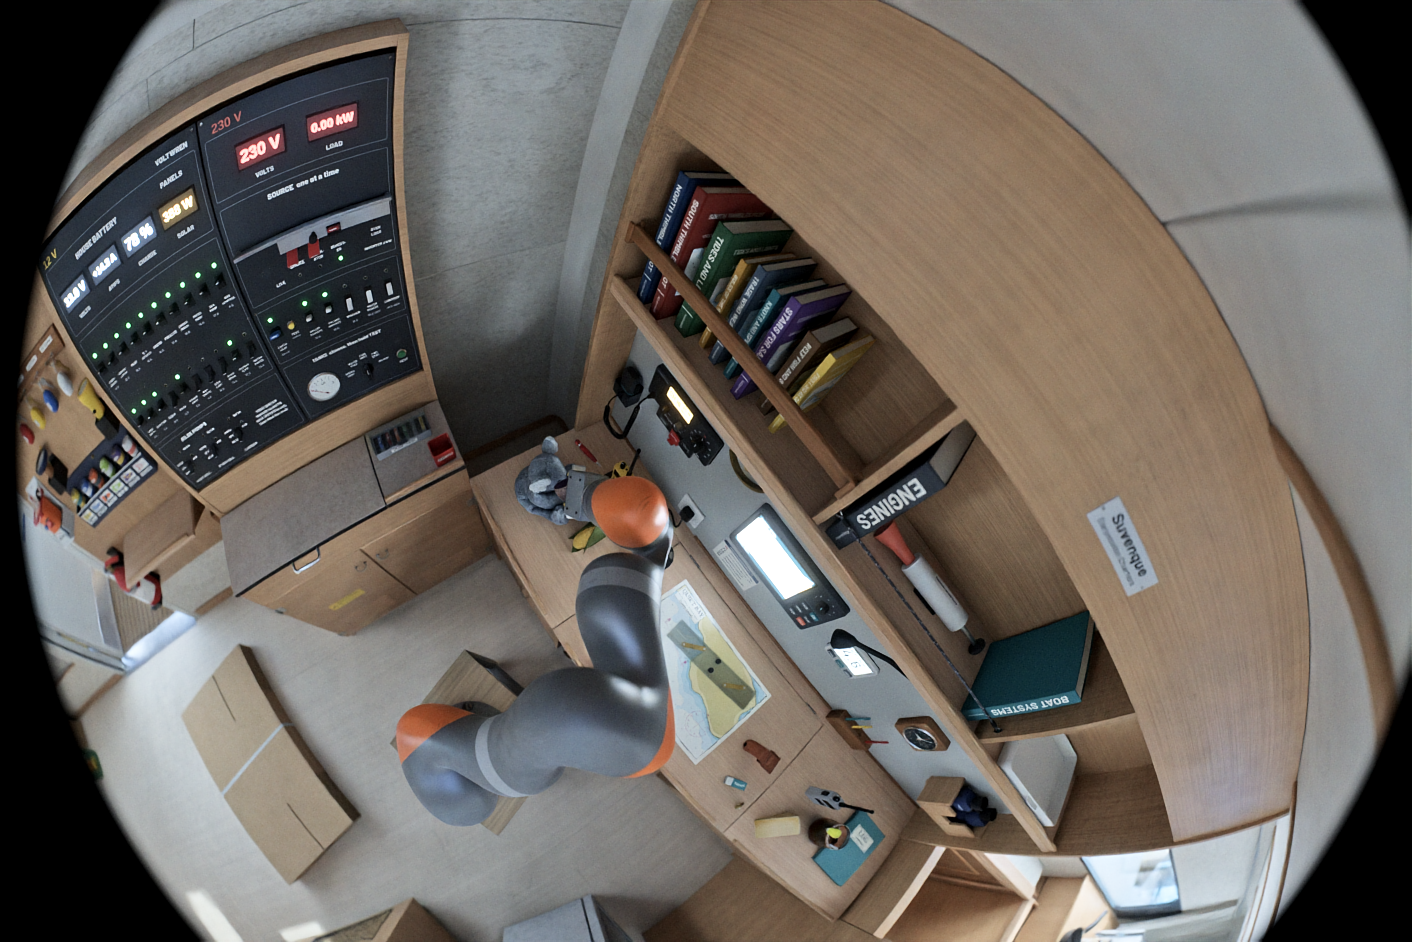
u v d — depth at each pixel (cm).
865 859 83.4
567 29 60.7
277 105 19.4
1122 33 5.3
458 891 77.5
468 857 89.8
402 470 85.3
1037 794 56.4
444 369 125.7
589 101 83.1
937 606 68.7
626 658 52.7
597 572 58.6
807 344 65.0
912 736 83.5
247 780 45.0
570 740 37.1
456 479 97.8
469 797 44.2
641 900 105.9
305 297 47.2
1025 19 10.8
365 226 48.8
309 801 61.1
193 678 50.6
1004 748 59.8
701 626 109.3
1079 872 64.1
